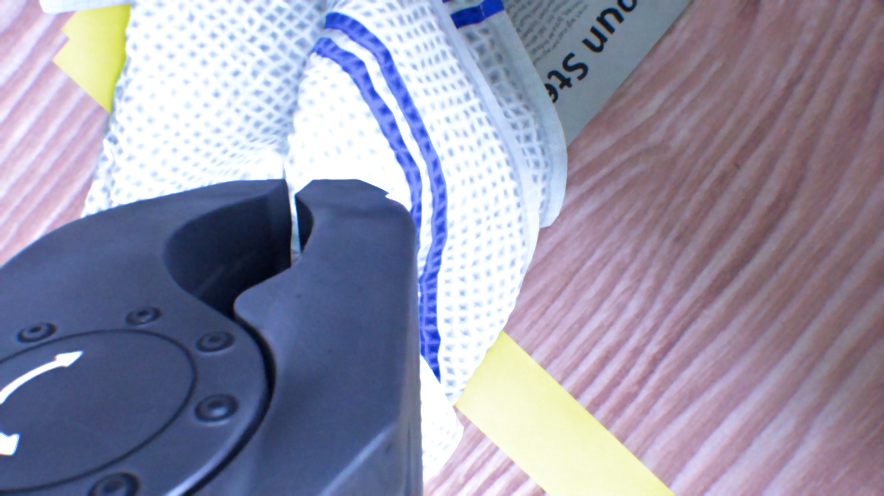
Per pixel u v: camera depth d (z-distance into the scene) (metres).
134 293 0.090
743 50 0.246
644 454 0.255
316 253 0.101
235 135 0.227
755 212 0.250
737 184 0.249
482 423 0.255
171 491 0.058
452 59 0.224
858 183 0.248
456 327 0.232
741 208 0.250
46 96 0.251
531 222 0.236
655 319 0.252
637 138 0.249
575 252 0.252
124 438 0.064
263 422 0.066
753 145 0.248
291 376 0.073
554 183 0.244
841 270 0.250
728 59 0.247
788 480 0.255
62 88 0.251
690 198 0.250
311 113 0.176
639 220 0.250
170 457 0.062
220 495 0.057
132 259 0.099
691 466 0.255
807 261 0.250
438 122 0.205
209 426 0.066
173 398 0.069
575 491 0.256
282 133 0.223
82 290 0.091
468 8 0.242
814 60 0.246
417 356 0.114
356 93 0.187
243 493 0.058
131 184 0.219
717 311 0.252
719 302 0.252
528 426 0.255
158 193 0.217
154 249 0.102
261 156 0.176
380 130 0.188
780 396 0.253
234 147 0.224
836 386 0.253
